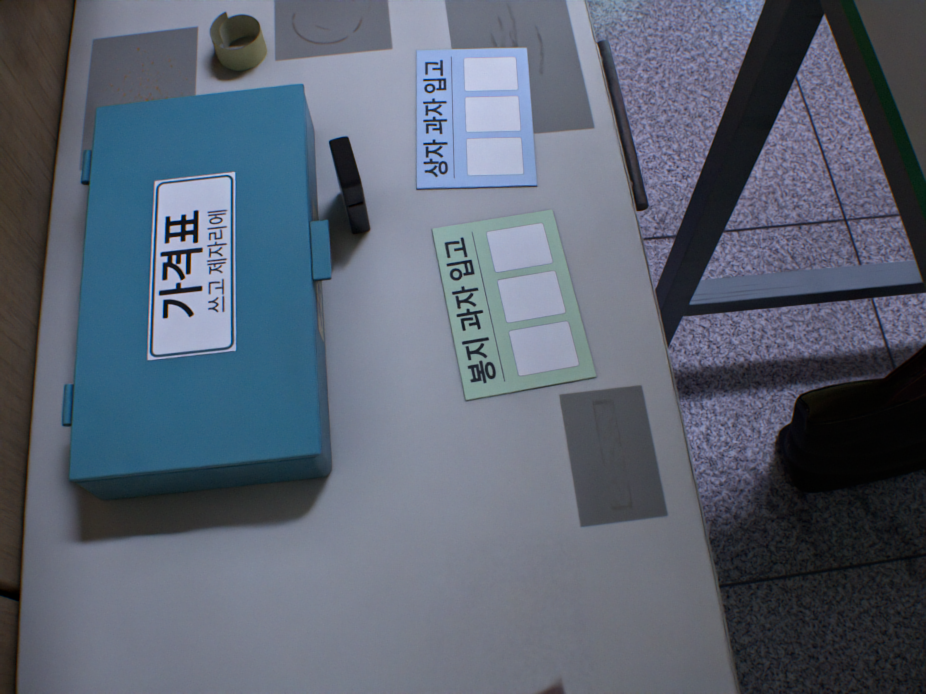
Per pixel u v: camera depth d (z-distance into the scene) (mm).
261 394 478
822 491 1366
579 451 512
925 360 1084
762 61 804
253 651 467
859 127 1668
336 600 478
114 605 476
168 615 474
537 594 480
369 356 536
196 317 496
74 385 480
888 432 1182
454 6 649
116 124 551
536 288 553
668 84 1705
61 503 498
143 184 533
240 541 491
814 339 1487
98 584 480
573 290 552
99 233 519
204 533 492
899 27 536
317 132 603
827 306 1512
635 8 1785
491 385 527
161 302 500
